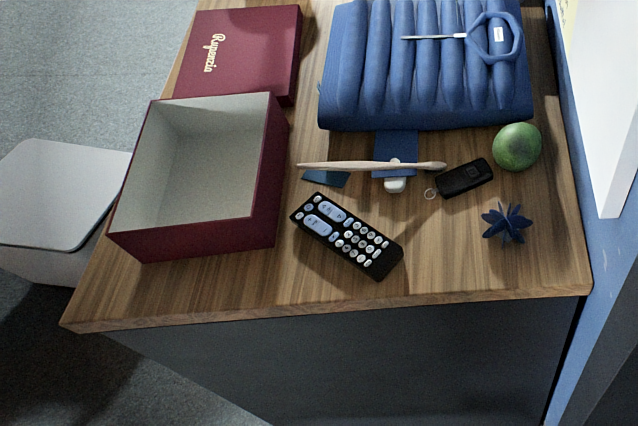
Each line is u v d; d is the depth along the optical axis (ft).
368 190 2.345
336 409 3.457
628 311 1.543
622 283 1.688
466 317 2.297
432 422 4.021
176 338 2.227
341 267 2.131
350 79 2.421
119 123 6.385
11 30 7.273
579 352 2.549
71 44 7.153
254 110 2.441
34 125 6.358
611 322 1.757
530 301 2.197
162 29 7.352
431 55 2.512
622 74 1.326
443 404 3.578
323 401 3.265
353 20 2.650
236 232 2.049
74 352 4.864
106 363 4.802
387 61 2.517
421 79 2.429
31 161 4.771
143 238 1.994
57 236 4.348
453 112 2.402
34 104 6.544
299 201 2.311
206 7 3.063
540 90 2.706
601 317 2.022
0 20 7.375
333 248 2.109
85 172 4.704
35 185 4.627
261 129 2.533
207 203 2.294
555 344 2.688
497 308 2.236
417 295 2.067
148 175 2.230
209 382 2.759
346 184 2.363
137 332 2.139
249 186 2.345
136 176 2.150
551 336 2.582
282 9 2.934
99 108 6.518
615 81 1.393
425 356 2.701
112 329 2.092
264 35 2.810
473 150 2.477
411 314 2.220
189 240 2.048
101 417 4.561
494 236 2.211
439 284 2.088
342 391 3.115
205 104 2.373
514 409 3.858
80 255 4.373
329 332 2.315
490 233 2.179
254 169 2.398
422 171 2.406
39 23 7.370
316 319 2.182
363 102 2.405
